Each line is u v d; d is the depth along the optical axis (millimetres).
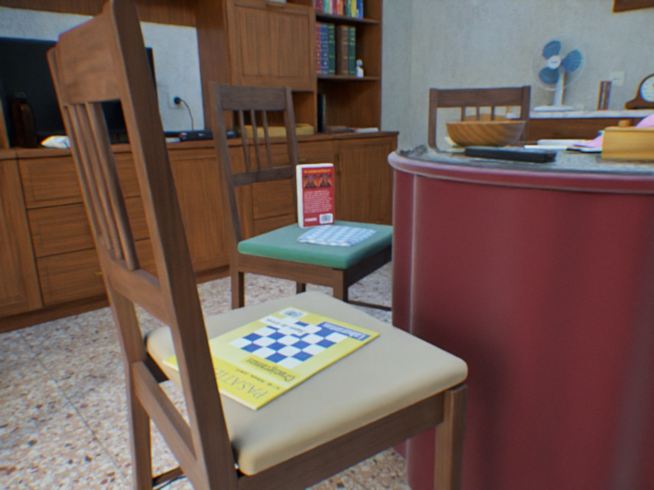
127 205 2229
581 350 808
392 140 3287
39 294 2067
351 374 734
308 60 2895
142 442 905
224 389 691
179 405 1514
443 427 784
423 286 998
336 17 2990
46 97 2143
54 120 2178
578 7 2960
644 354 770
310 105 3028
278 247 1454
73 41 525
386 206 3374
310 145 2847
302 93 3062
